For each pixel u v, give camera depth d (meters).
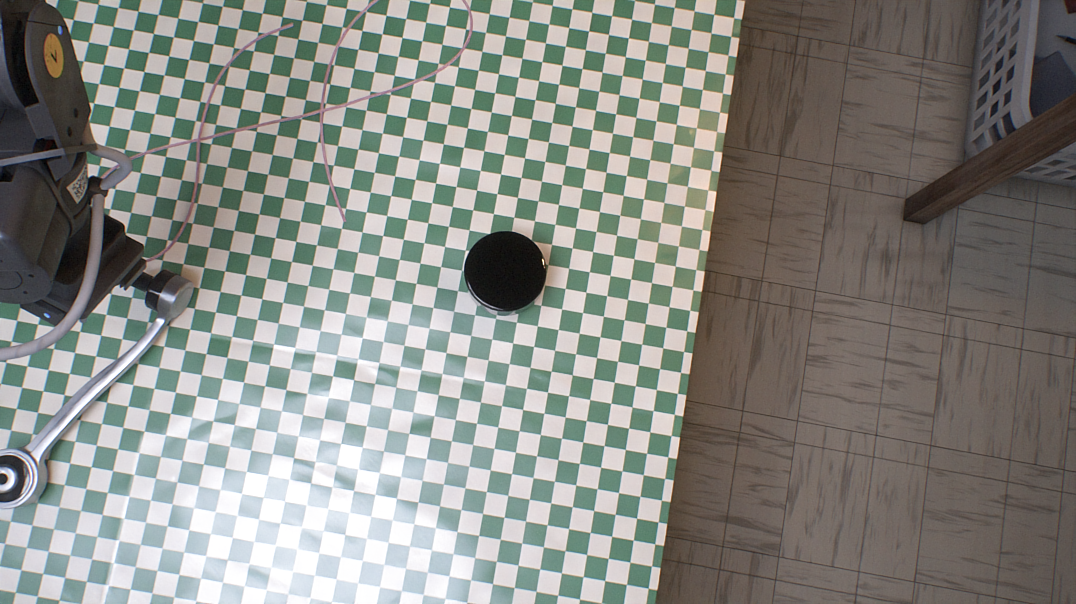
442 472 0.876
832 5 1.804
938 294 1.725
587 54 0.939
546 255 0.908
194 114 0.922
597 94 0.933
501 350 0.894
